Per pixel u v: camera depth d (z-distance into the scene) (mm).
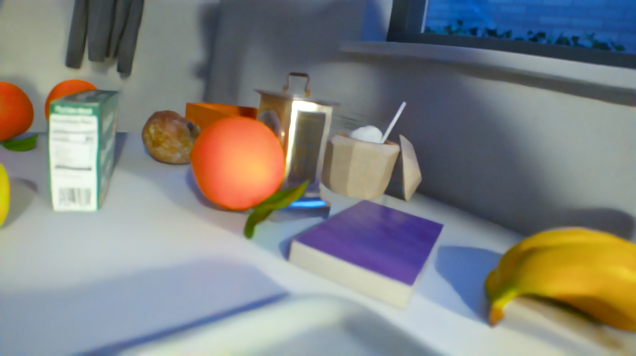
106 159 356
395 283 250
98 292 200
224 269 265
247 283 252
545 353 208
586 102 411
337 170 514
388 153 499
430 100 616
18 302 168
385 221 375
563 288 194
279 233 351
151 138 479
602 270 177
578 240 217
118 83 1103
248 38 1091
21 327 152
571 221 436
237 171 305
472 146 559
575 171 430
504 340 221
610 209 393
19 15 823
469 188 567
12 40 831
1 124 418
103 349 156
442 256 359
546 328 239
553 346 216
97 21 876
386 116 695
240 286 247
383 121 702
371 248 300
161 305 205
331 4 794
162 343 152
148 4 1077
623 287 171
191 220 341
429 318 243
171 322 192
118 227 292
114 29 932
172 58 1207
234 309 219
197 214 359
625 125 373
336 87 799
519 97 489
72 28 870
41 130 967
